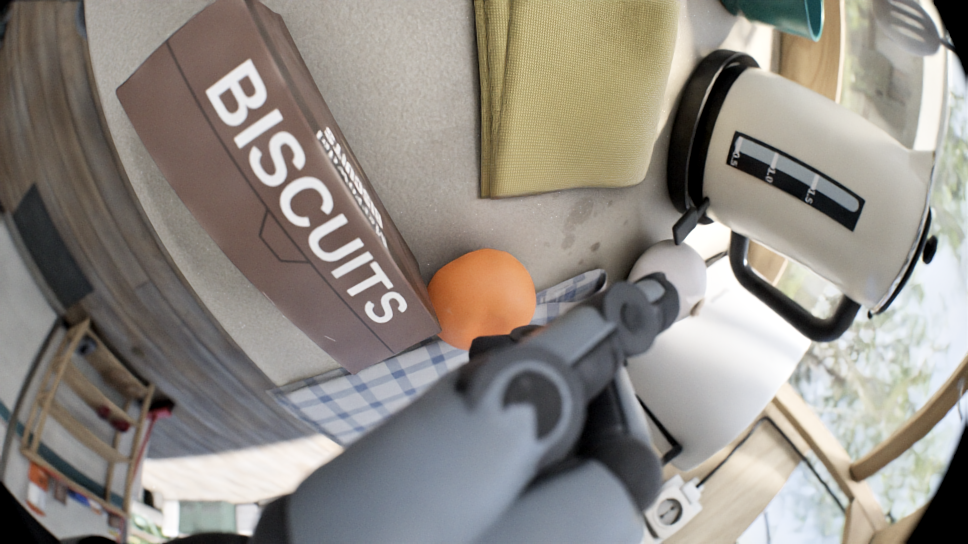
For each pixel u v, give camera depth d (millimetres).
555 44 138
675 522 234
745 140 156
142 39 67
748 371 214
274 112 73
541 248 223
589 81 150
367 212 108
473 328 172
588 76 149
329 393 220
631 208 237
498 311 165
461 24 126
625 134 166
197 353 1056
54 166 399
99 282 691
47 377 386
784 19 106
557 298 249
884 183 66
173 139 63
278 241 94
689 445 227
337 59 117
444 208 178
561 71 147
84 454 438
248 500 2062
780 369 202
